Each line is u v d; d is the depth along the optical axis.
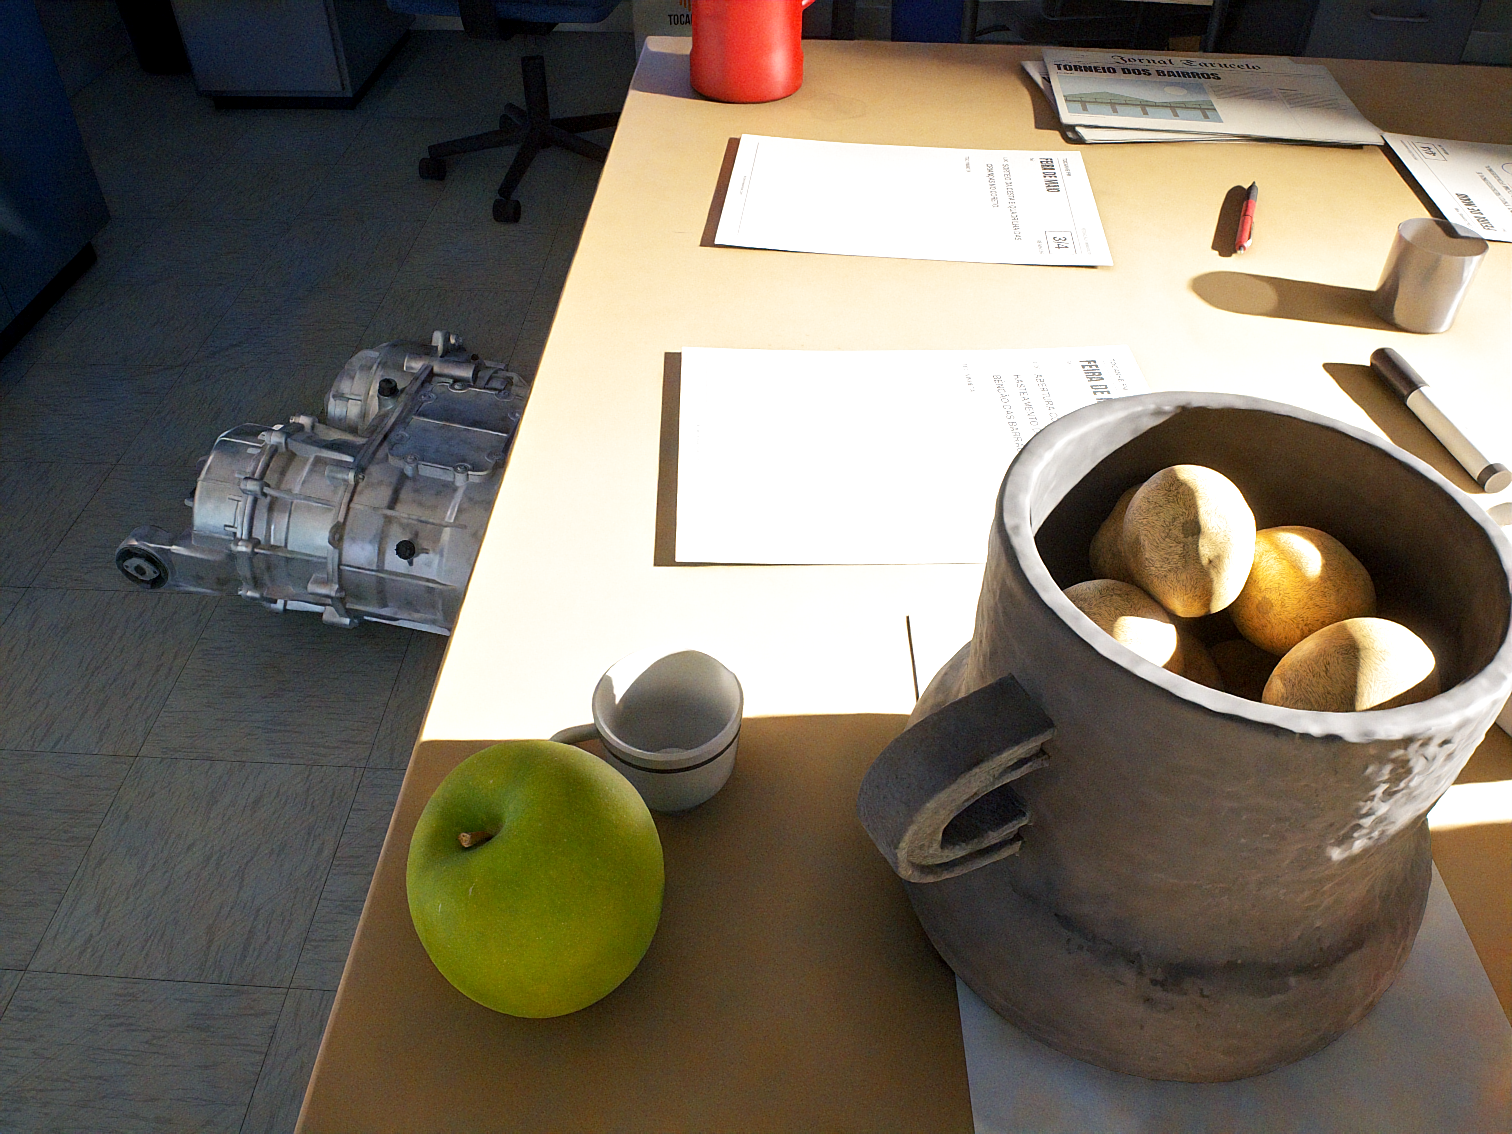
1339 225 0.926
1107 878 0.356
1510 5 3.354
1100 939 0.365
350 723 1.518
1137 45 2.225
